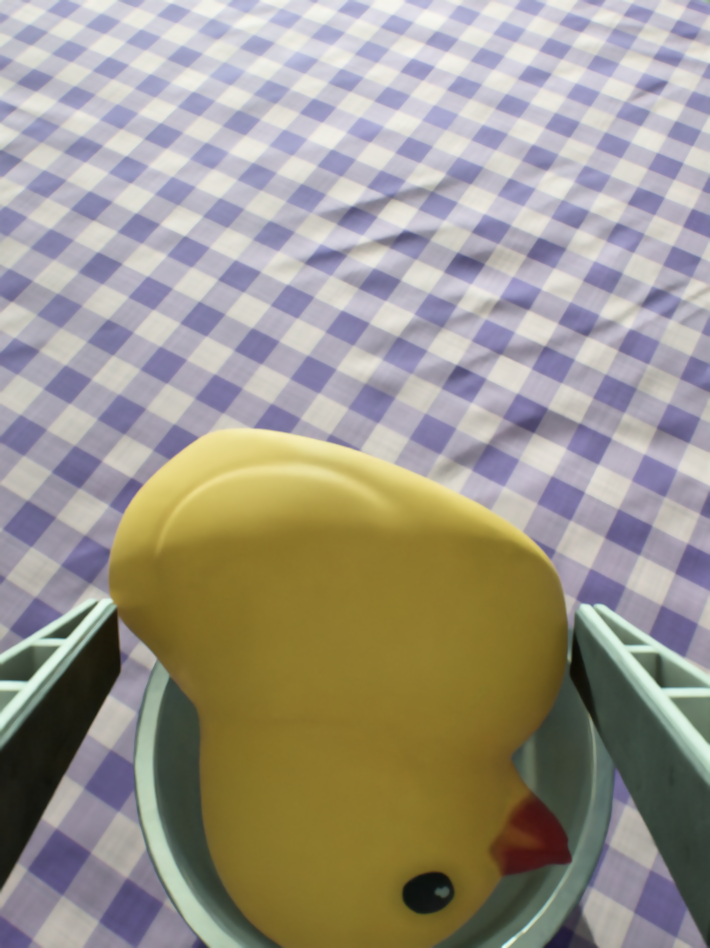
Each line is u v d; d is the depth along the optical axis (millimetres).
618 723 114
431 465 440
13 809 94
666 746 97
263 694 117
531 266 508
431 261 508
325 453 125
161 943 332
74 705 115
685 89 592
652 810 101
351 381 465
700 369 473
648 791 102
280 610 116
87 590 403
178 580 125
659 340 483
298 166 545
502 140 561
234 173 541
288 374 466
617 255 514
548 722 324
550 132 566
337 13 626
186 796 309
